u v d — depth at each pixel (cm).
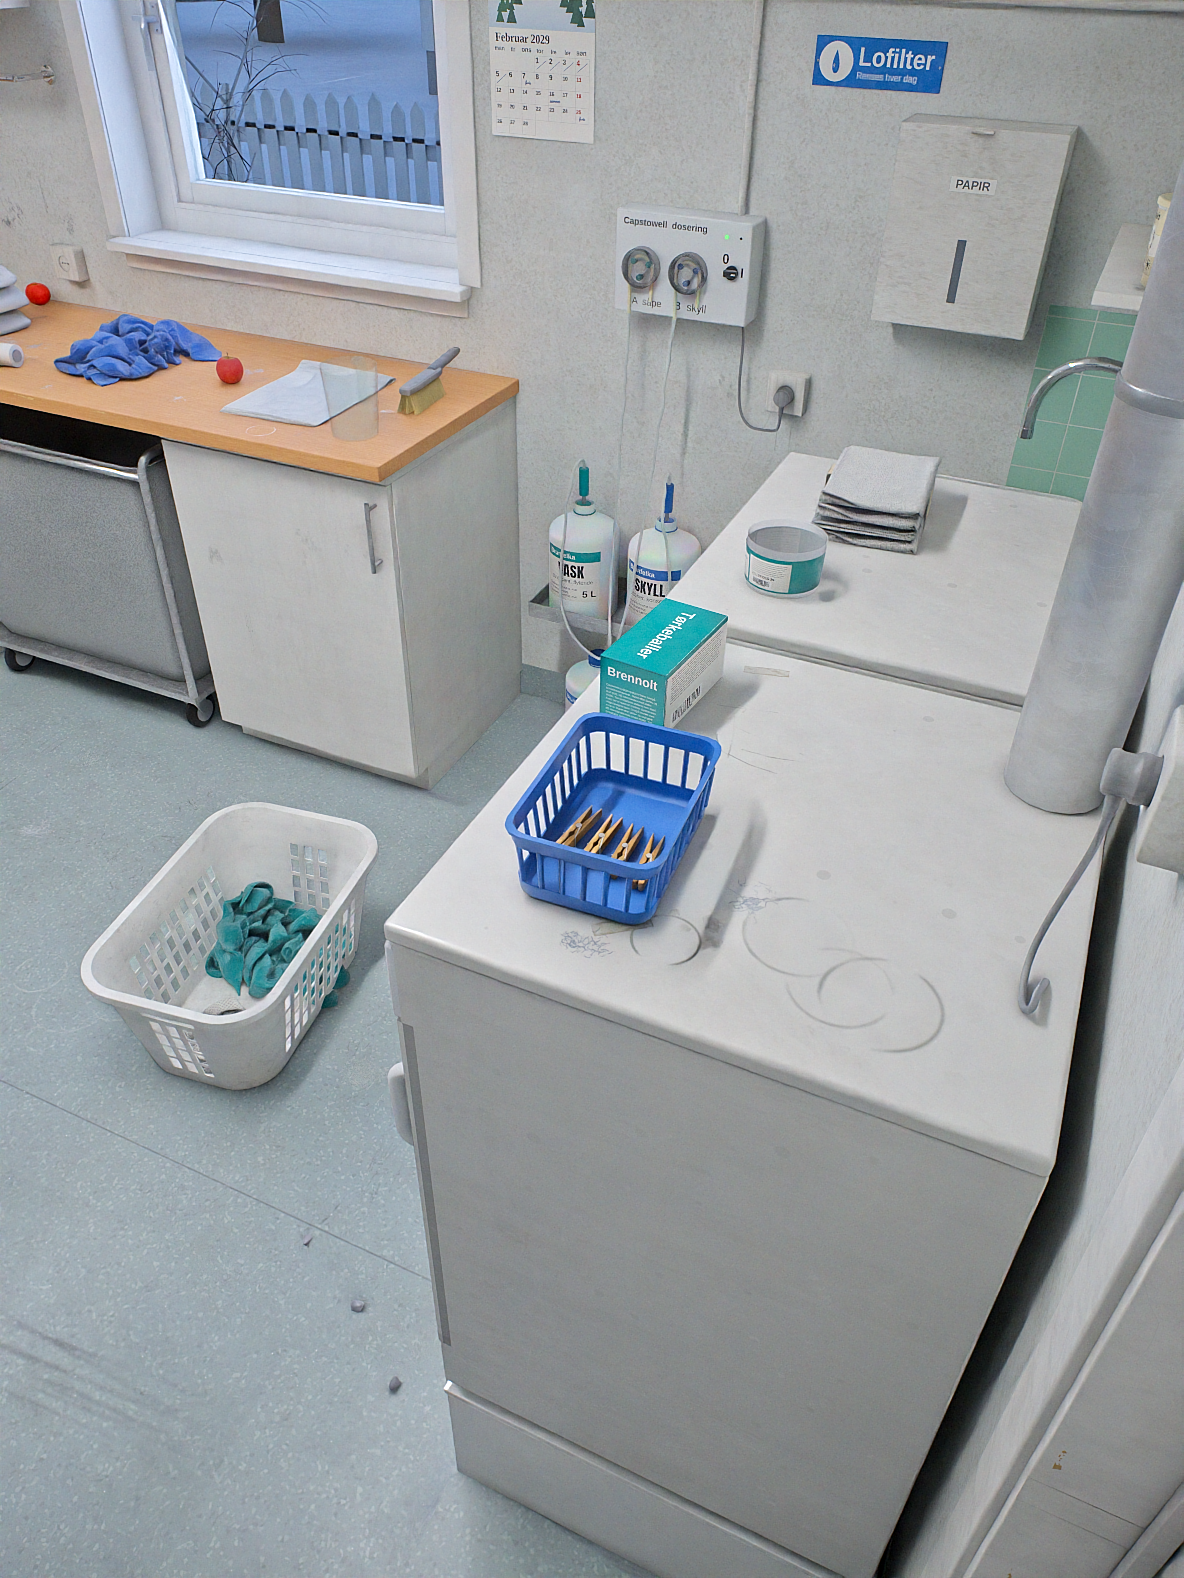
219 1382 176.2
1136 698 107.3
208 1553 158.0
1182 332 87.3
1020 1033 92.0
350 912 250.9
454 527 269.3
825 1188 95.0
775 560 146.0
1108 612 101.2
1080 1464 70.3
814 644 140.6
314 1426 171.4
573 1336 128.8
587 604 279.7
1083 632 103.4
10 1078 220.8
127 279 309.6
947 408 239.3
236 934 240.2
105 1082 220.5
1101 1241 67.0
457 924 100.7
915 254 214.4
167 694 304.9
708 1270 109.4
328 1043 228.9
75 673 336.4
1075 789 112.4
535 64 235.4
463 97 244.5
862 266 231.0
